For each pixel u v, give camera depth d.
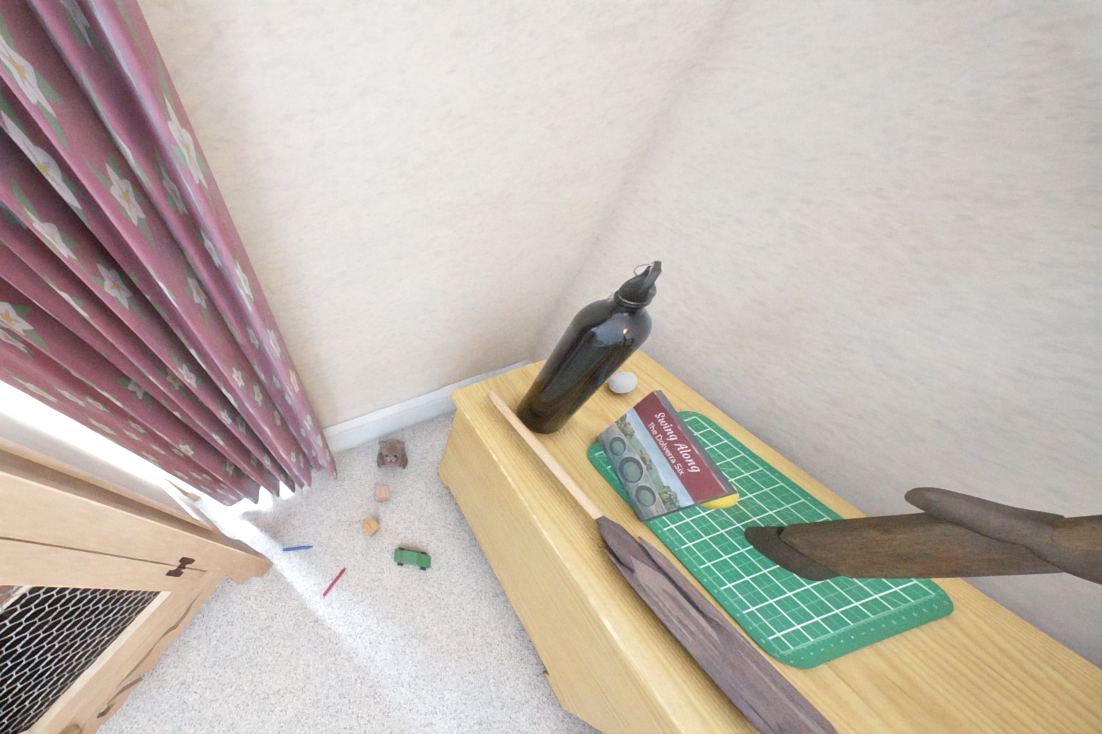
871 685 0.343
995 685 0.342
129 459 0.687
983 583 0.409
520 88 0.415
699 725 0.331
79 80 0.254
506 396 0.567
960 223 0.350
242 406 0.560
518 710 0.650
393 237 0.507
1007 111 0.324
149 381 0.456
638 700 0.407
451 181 0.471
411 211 0.485
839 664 0.351
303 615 0.767
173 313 0.396
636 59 0.440
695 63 0.473
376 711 0.664
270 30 0.311
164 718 0.689
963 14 0.330
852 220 0.397
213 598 0.804
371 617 0.753
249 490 0.846
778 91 0.419
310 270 0.504
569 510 0.450
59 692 0.476
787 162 0.426
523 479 0.479
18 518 0.299
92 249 0.334
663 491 0.394
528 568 0.567
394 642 0.723
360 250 0.505
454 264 0.591
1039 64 0.312
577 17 0.385
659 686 0.347
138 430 0.545
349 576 0.805
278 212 0.426
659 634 0.369
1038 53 0.312
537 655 0.693
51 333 0.371
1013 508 0.272
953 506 0.283
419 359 0.786
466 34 0.360
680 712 0.336
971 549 0.288
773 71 0.420
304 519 0.895
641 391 0.549
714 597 0.383
